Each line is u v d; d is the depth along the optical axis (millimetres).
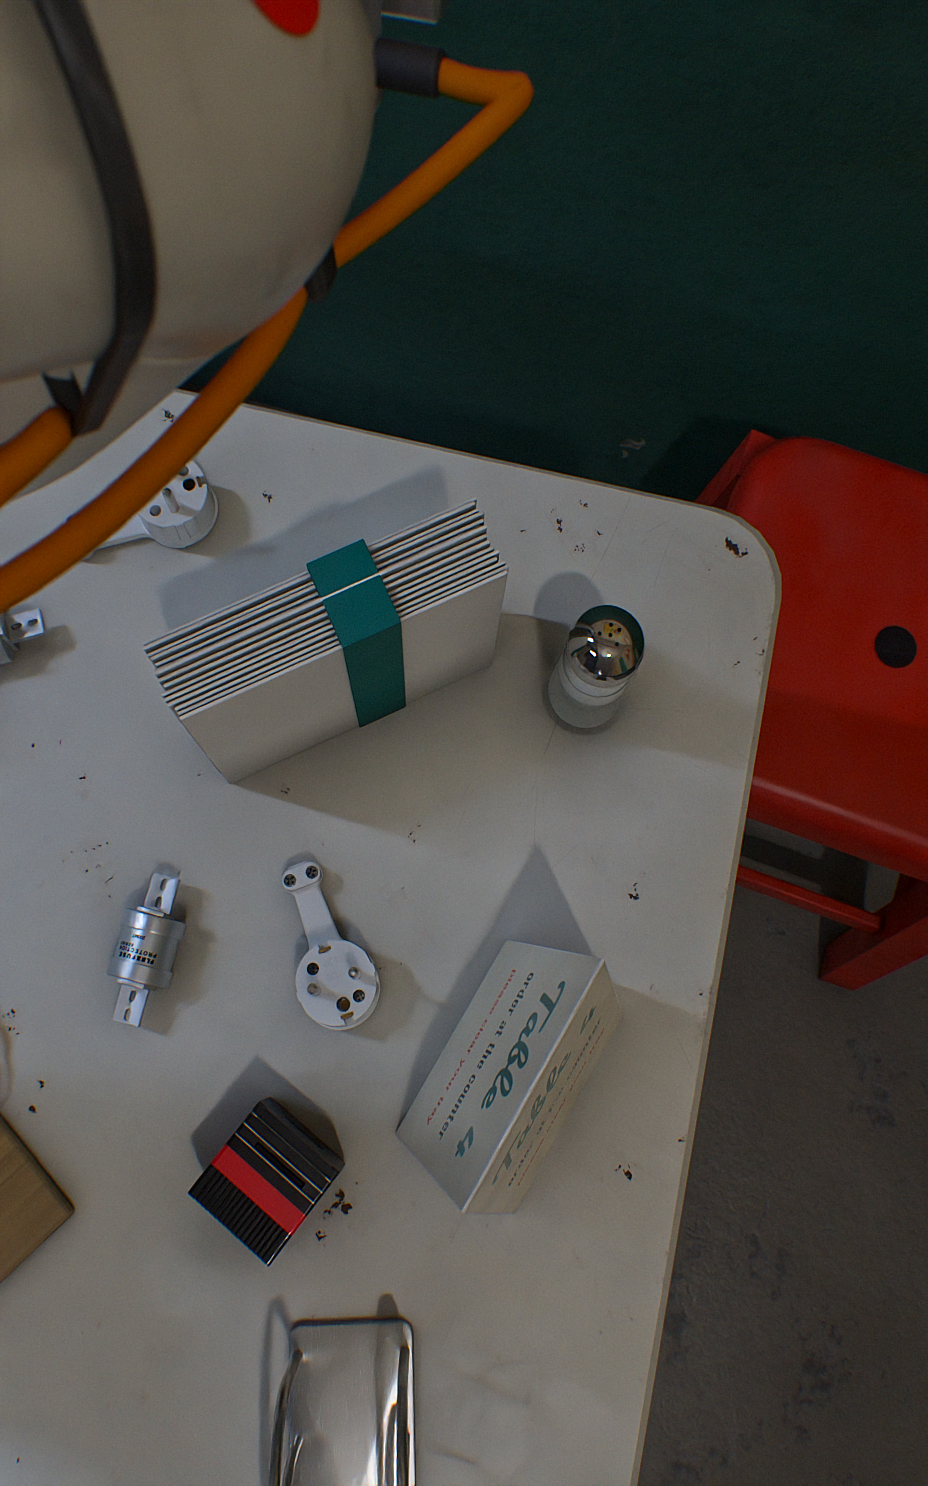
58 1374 525
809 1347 1204
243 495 613
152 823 577
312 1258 537
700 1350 1201
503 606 603
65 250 142
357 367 1270
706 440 1213
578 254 997
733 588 607
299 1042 557
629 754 588
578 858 577
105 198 141
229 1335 530
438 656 540
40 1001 559
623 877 575
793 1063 1261
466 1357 529
